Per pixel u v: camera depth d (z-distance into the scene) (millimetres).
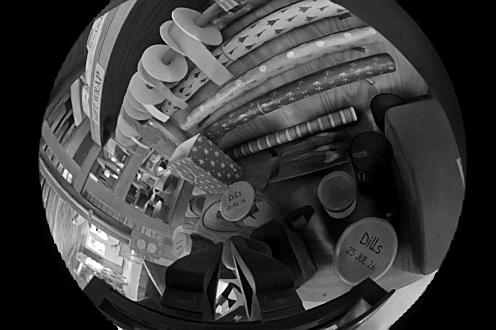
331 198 234
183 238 302
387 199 228
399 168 155
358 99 366
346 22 186
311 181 392
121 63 161
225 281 344
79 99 429
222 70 150
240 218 253
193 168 454
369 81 260
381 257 91
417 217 84
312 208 325
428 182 83
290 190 418
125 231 311
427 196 78
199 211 1033
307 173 383
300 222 327
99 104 152
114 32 57
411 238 89
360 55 250
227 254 145
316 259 262
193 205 1051
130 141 322
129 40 120
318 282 223
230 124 483
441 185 61
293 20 197
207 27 132
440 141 76
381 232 108
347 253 122
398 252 123
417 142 115
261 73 332
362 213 257
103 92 139
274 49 310
